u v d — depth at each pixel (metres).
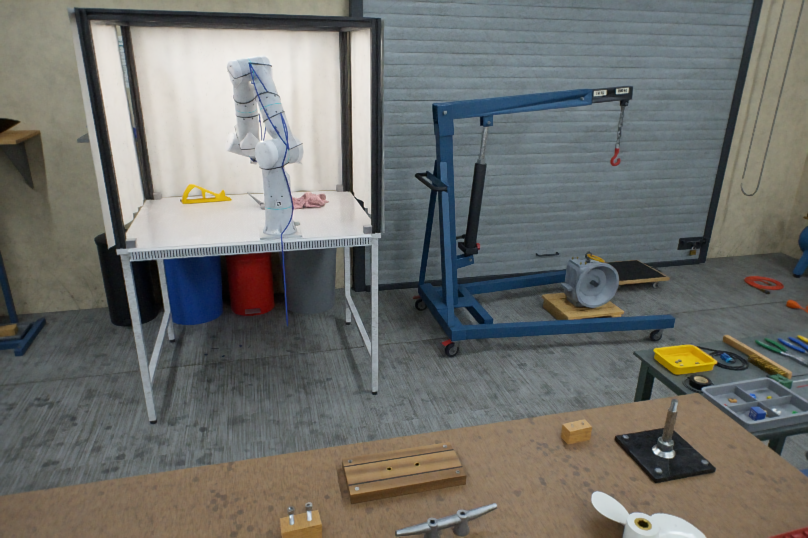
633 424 1.392
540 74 4.144
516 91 4.144
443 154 3.335
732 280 4.757
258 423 2.839
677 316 4.086
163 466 2.538
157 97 3.134
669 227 4.917
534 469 1.236
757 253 5.385
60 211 3.746
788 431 1.472
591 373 3.341
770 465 1.263
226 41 3.122
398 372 3.310
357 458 1.222
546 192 4.499
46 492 1.146
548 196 4.515
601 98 3.469
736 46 4.461
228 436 2.741
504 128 4.222
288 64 3.238
